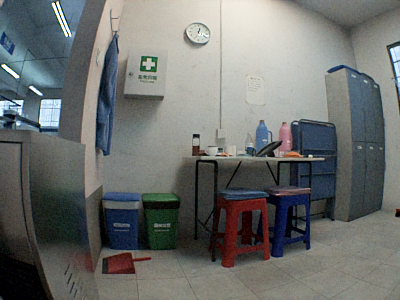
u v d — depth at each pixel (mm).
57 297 330
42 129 4753
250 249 1418
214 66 2133
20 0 2096
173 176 1959
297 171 2166
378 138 2373
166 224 1632
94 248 1217
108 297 862
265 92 2292
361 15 2416
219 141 2106
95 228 1333
